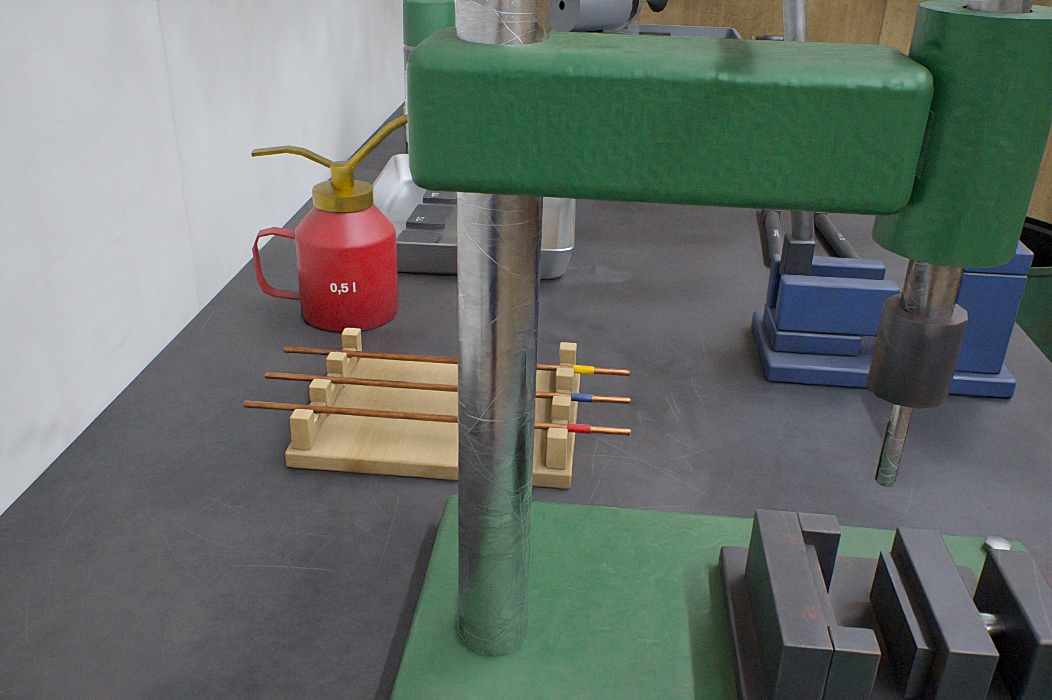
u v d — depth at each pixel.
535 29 0.314
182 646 0.461
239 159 0.882
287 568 0.514
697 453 0.628
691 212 1.079
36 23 0.560
